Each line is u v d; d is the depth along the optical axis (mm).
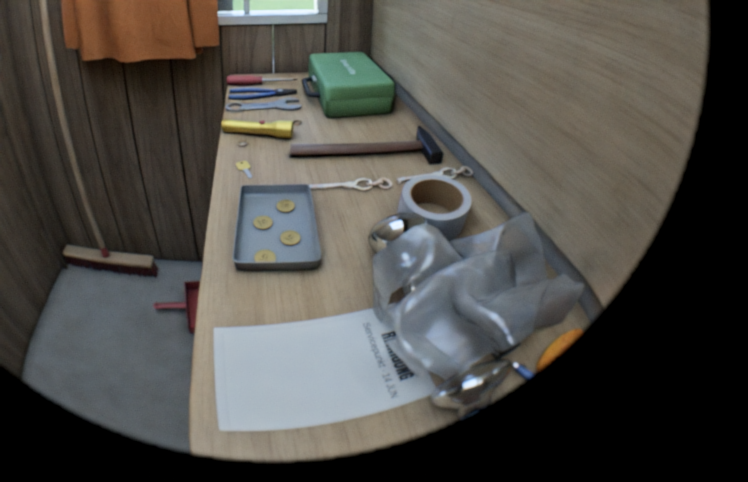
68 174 1126
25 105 1057
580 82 304
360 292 333
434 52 679
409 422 132
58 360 618
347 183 538
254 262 366
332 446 116
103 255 1113
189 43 934
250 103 869
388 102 781
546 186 339
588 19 293
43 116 1070
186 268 1211
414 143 622
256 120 780
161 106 1086
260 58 1071
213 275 364
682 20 146
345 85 771
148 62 1052
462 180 523
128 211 1174
